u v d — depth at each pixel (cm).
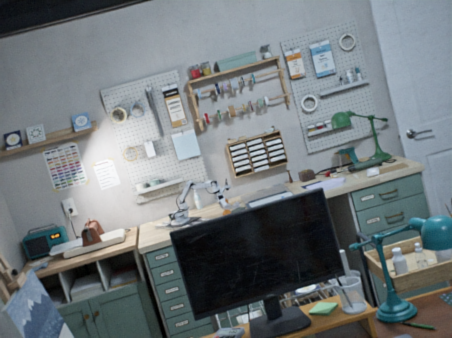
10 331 360.9
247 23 422.0
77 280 412.3
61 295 407.4
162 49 418.7
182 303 382.0
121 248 384.1
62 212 427.2
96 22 412.1
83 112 419.3
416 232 390.9
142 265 399.2
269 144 425.1
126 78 419.0
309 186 397.6
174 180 421.9
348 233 412.3
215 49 422.2
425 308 233.5
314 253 225.6
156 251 376.0
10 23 47.8
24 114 415.7
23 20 47.9
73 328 389.0
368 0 428.2
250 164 429.9
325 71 425.3
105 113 420.8
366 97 435.0
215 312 224.9
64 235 414.7
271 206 221.5
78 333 389.7
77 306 386.6
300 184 418.8
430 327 217.8
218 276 223.1
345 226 414.7
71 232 429.7
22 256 423.3
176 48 419.5
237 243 222.1
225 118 429.5
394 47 419.0
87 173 425.2
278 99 431.4
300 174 421.3
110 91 416.8
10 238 408.7
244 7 420.4
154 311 394.0
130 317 391.7
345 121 393.7
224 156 433.1
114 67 417.2
